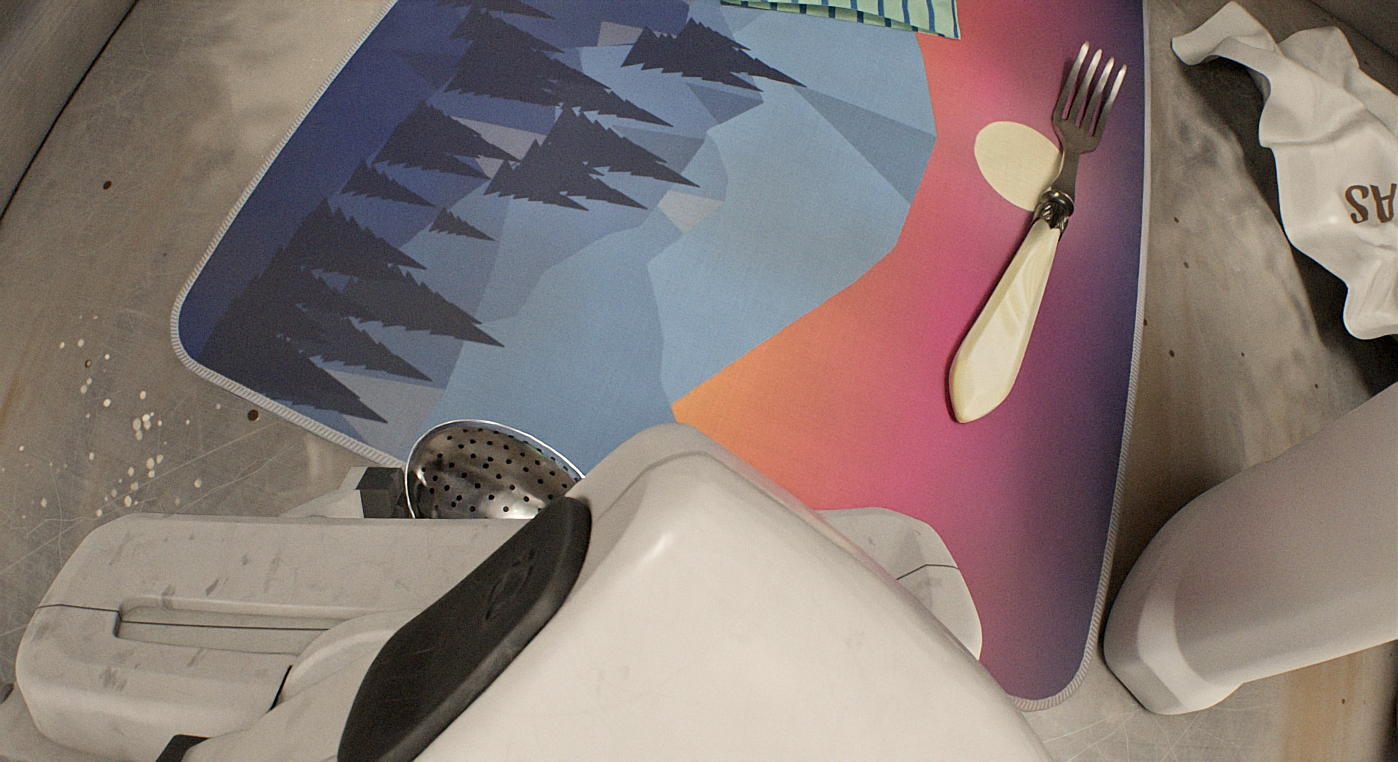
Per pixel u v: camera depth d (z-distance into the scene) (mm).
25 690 121
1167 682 240
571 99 317
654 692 65
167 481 244
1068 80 357
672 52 333
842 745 70
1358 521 164
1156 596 245
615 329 283
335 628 134
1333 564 170
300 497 250
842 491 273
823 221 311
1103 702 261
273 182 286
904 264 310
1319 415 322
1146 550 276
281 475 251
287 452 254
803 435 279
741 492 70
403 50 317
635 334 284
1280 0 459
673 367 281
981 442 287
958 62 357
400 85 310
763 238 305
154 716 123
